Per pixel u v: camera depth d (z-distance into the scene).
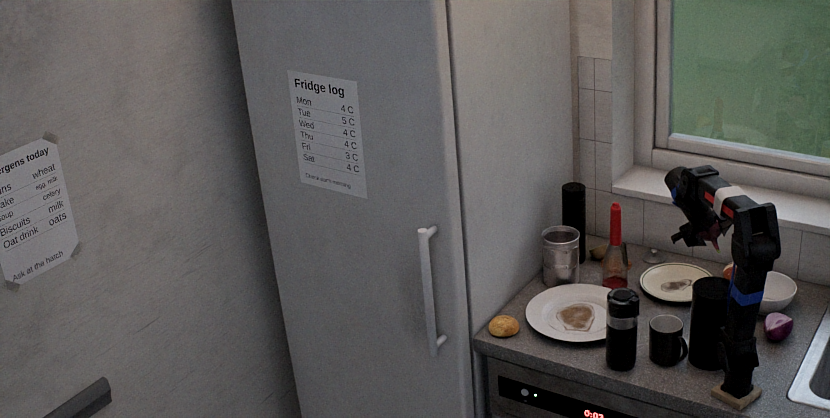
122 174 2.230
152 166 2.305
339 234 2.403
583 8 2.509
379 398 2.586
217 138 2.476
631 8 2.577
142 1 2.179
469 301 2.335
